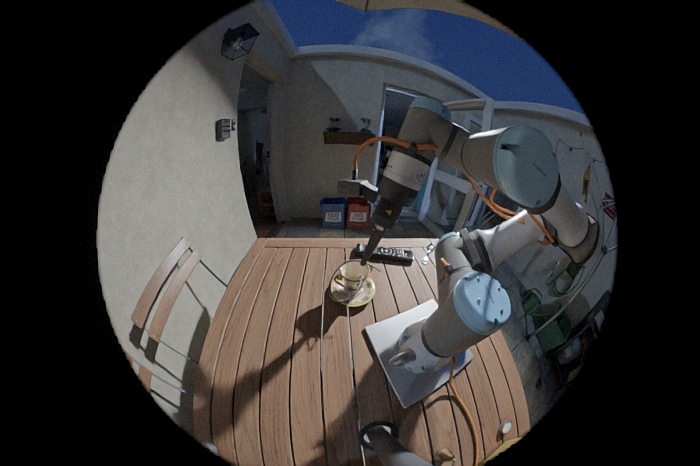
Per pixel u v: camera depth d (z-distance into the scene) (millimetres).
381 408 138
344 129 1542
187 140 264
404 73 1049
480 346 216
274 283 362
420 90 1203
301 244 516
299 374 185
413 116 143
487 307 108
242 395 106
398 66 980
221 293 630
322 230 1950
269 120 1213
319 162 1767
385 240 576
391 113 3477
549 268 737
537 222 110
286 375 177
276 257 448
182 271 278
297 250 488
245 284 338
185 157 294
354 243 545
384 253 476
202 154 405
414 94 1287
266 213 2140
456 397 125
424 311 315
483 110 769
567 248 56
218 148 516
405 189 192
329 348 243
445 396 138
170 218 280
